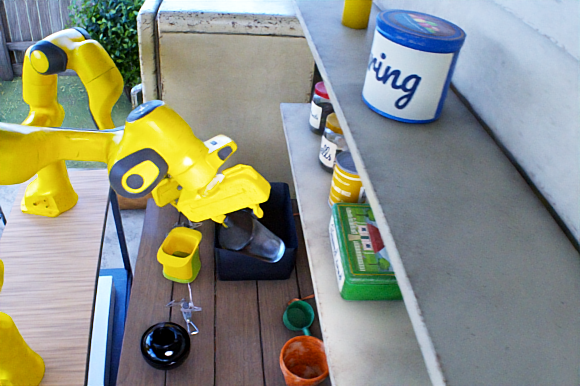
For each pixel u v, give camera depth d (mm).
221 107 1630
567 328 353
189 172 812
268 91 1610
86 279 1379
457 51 554
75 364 1148
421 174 510
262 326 1199
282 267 1287
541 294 382
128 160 759
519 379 312
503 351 332
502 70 582
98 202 1664
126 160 760
